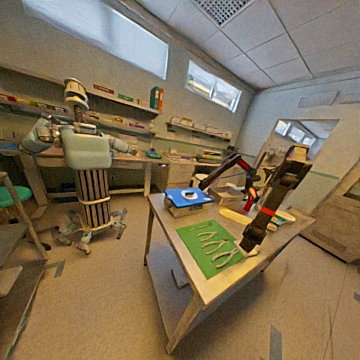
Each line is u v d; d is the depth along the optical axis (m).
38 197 1.571
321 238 1.998
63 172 1.933
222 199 0.912
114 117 1.908
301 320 1.072
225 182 3.212
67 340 0.743
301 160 0.465
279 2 1.173
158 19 1.628
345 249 1.796
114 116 1.902
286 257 1.718
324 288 1.397
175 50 1.872
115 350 0.744
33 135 0.830
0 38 1.184
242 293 1.178
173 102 2.217
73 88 0.860
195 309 0.444
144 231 1.641
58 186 1.838
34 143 0.843
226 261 0.485
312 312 1.147
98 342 0.758
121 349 0.752
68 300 0.901
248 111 3.155
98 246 1.323
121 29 1.530
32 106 1.319
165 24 1.682
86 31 1.410
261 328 0.971
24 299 0.770
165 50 1.837
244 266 0.496
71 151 0.806
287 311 1.114
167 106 2.201
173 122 2.228
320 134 5.814
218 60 2.178
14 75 1.316
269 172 0.724
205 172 3.291
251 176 0.995
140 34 1.631
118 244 1.392
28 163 1.383
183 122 2.305
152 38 1.709
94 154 0.891
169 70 1.957
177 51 1.890
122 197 2.283
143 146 2.338
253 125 3.068
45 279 0.984
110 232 1.519
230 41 1.729
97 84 1.506
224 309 1.036
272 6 1.222
